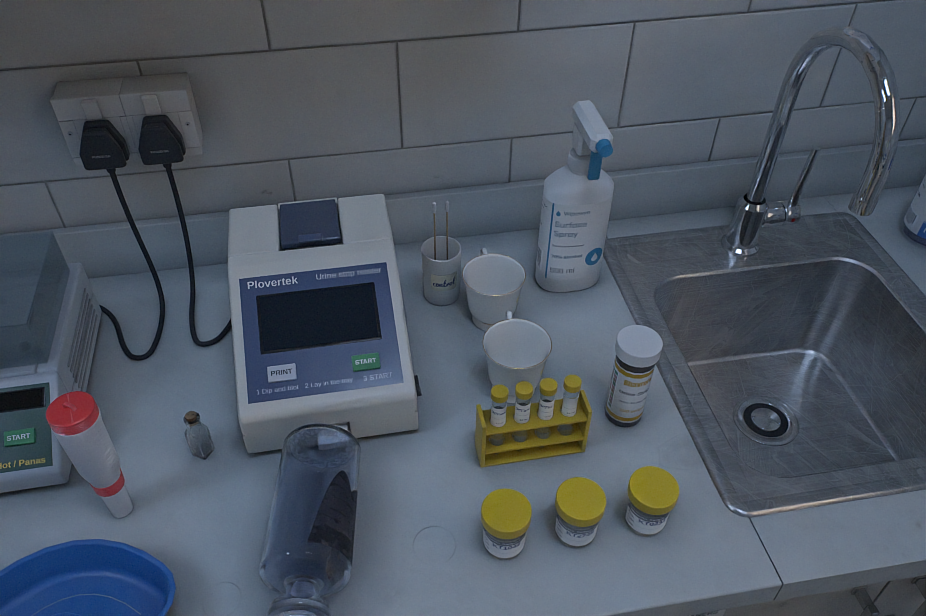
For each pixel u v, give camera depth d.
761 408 1.166
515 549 0.795
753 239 1.133
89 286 1.009
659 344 0.856
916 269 1.132
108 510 0.849
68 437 0.730
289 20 0.931
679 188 1.191
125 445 0.909
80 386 0.931
